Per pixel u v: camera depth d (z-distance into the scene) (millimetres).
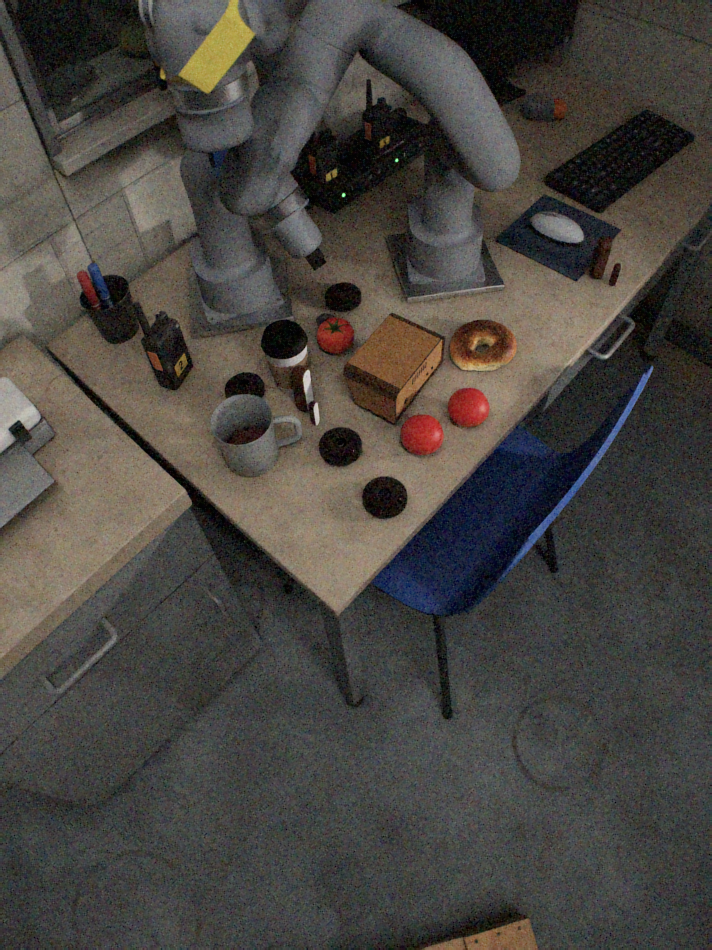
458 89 688
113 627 909
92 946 1208
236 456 875
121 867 1295
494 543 1153
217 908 1248
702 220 1321
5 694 830
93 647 938
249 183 732
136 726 1218
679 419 1813
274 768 1399
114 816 1353
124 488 878
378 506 865
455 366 1005
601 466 1747
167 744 1436
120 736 1189
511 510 1194
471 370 994
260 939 1212
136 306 868
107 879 1282
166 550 943
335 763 1399
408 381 911
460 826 1313
